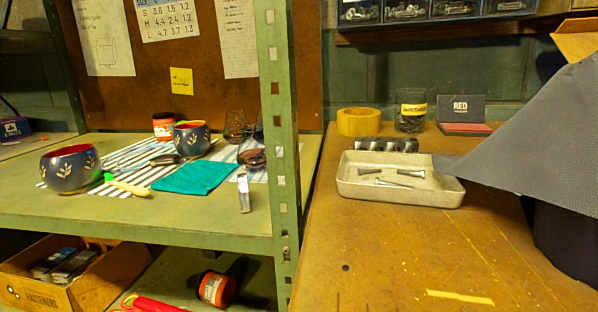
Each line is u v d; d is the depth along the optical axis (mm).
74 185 483
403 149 473
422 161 425
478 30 621
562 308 199
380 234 288
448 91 692
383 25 531
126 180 541
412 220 308
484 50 652
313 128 770
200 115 832
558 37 483
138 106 868
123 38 813
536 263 240
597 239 201
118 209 439
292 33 306
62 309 580
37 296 588
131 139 830
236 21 732
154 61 813
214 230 373
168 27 775
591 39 470
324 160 491
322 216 325
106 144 793
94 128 927
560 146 217
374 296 217
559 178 209
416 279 230
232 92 790
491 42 644
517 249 257
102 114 905
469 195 353
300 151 652
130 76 844
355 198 355
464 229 289
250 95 781
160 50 800
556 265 232
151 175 558
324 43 721
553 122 231
